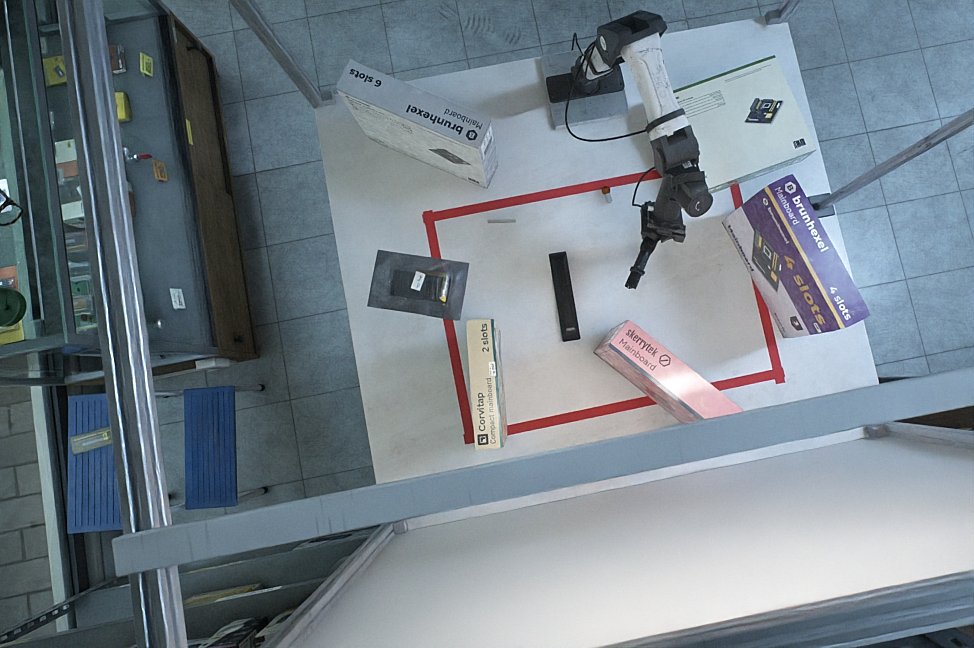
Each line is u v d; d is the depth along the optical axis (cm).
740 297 145.9
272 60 226.6
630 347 117.6
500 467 54.8
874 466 114.9
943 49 227.3
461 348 144.6
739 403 143.4
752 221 132.2
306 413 213.7
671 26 228.1
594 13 228.6
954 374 55.7
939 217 221.0
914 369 215.5
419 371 144.0
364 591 99.5
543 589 84.1
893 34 227.9
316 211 220.9
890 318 217.3
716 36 152.4
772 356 144.4
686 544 91.2
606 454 55.0
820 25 228.2
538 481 54.7
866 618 55.8
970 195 221.8
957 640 61.1
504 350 144.5
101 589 172.6
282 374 215.1
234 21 228.1
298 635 81.8
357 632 81.6
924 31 228.0
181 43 201.0
